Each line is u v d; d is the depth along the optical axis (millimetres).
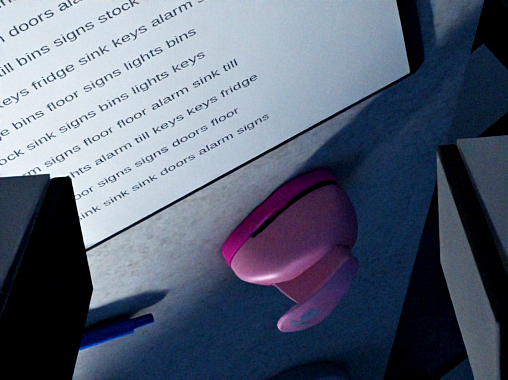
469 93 2778
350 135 562
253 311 665
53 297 103
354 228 565
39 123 440
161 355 654
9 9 387
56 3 395
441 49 539
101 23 413
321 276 561
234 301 644
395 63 522
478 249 95
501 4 1596
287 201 567
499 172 106
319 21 471
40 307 98
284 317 559
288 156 550
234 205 563
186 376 692
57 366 102
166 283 592
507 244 92
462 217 101
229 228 578
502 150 110
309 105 516
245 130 508
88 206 498
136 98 455
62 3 396
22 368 90
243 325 673
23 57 408
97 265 548
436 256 1713
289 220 563
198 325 646
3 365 88
